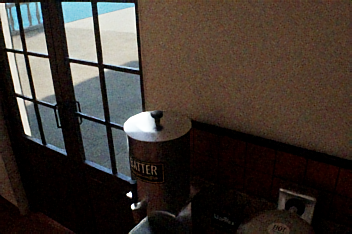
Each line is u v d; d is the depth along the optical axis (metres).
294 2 0.907
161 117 1.022
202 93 1.206
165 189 1.038
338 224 1.067
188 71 1.202
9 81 2.205
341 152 0.997
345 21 0.849
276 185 1.166
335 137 0.991
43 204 2.641
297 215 0.985
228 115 1.181
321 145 1.027
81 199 2.231
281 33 0.965
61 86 1.870
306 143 1.054
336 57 0.901
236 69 1.095
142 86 1.530
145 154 0.989
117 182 1.922
